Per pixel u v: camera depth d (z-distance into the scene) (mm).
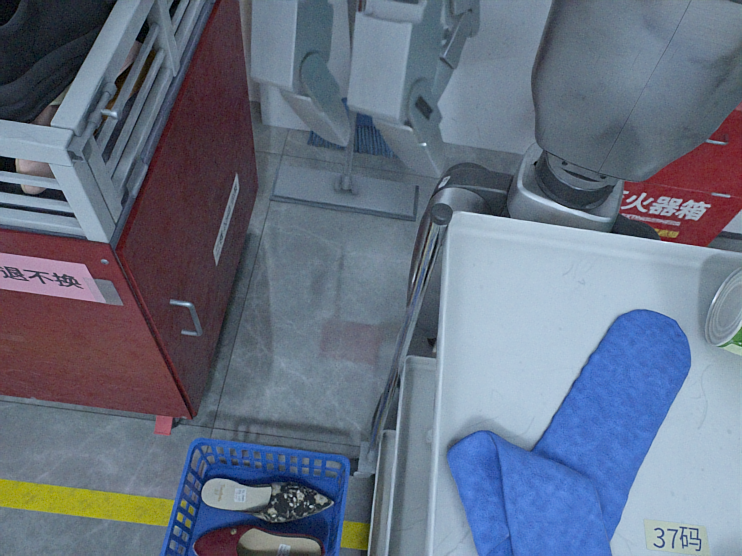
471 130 1781
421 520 764
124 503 1215
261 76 267
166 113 843
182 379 1072
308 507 1223
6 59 571
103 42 660
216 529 1208
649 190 1511
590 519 457
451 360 526
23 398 1298
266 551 1183
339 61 1620
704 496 490
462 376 519
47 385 1122
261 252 1556
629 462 492
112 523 1195
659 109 565
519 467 455
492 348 537
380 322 1493
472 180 802
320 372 1408
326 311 1491
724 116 568
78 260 741
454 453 471
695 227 1613
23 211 705
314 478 1275
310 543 1180
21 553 1150
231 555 1150
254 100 1825
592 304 573
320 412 1359
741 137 1345
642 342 551
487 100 1684
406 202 1672
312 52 265
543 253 597
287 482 1241
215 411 1332
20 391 1164
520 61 1569
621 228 780
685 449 509
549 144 654
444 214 549
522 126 1751
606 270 596
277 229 1598
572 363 538
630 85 553
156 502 1223
